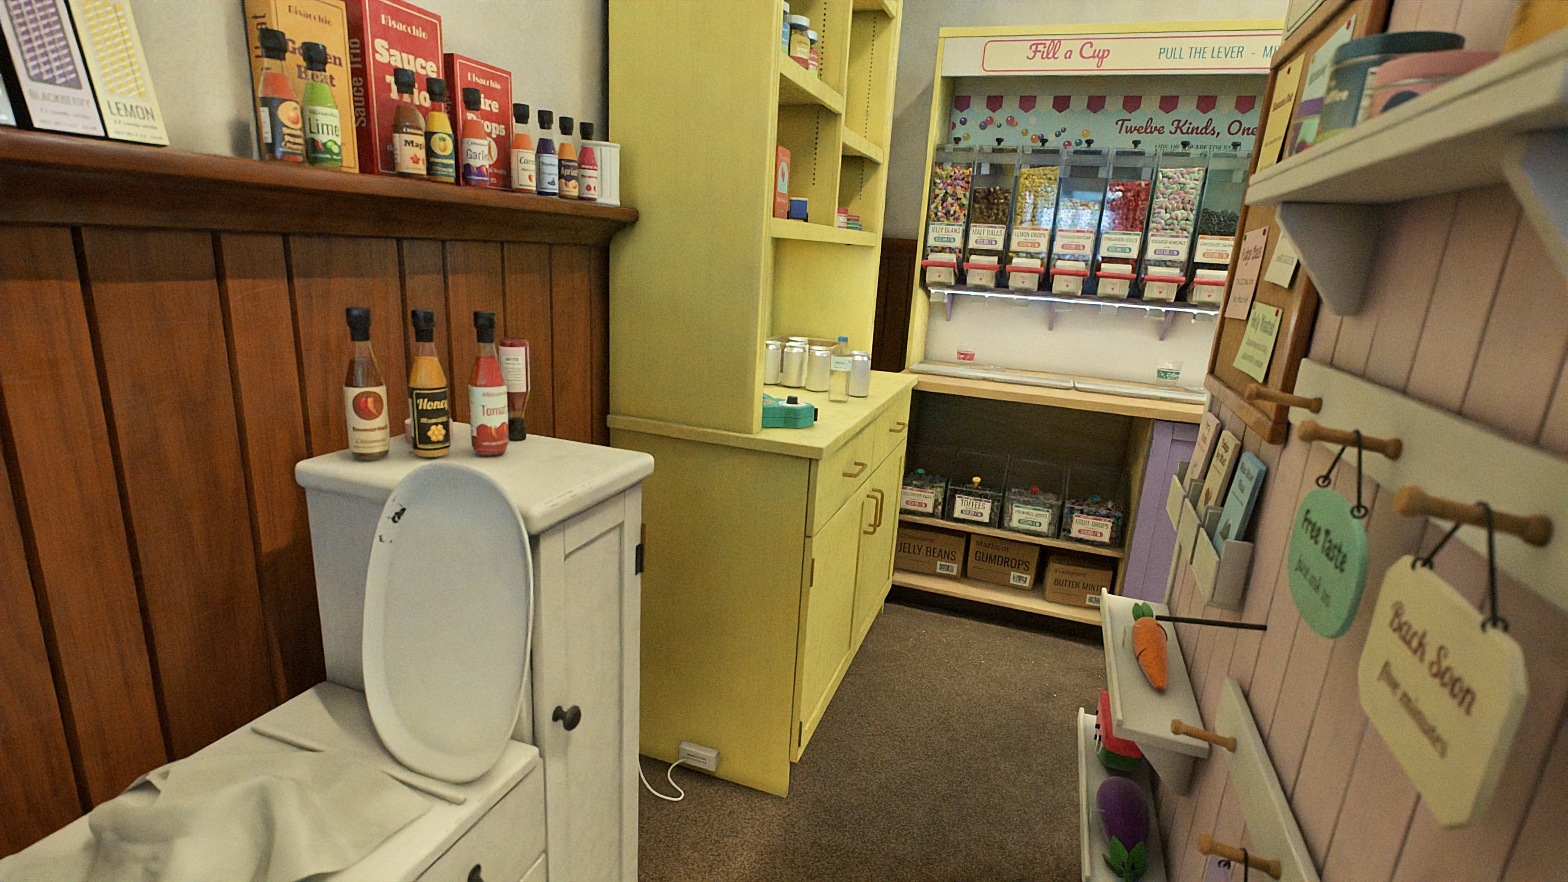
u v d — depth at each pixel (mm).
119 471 850
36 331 757
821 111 1962
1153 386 2824
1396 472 609
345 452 978
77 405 799
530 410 1507
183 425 902
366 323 913
